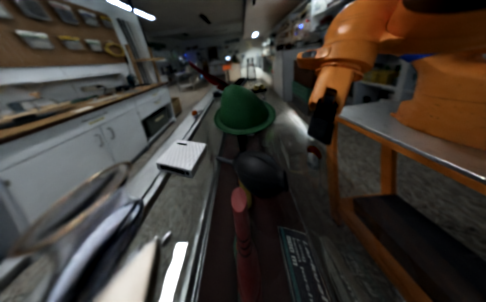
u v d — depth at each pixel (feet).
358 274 2.189
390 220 2.097
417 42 0.704
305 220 2.584
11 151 2.647
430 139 1.442
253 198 1.799
